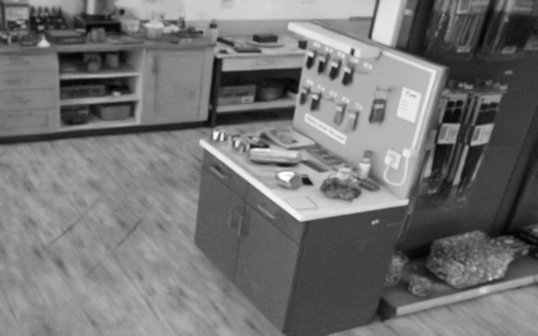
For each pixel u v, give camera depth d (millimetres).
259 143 3424
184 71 5319
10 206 4186
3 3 4905
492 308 3614
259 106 5823
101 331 3161
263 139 3531
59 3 5219
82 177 4647
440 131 3211
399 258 3508
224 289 3560
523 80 3375
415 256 3754
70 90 5111
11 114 4893
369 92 3082
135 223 4123
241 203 3244
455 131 3243
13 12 4959
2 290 3389
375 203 2943
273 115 6176
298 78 6559
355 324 3334
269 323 3326
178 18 5702
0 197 4283
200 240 3720
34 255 3705
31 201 4270
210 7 5775
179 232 4068
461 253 3530
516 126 3539
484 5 2825
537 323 3524
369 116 3025
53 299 3356
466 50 2958
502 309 3614
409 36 2916
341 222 2899
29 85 4838
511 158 3663
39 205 4230
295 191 2985
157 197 4469
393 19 2934
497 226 3994
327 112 3377
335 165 3295
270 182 3049
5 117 4886
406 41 2928
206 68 5380
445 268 3555
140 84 5251
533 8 2890
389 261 3184
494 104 3206
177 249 3888
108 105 5287
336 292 3135
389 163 2996
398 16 2920
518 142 3616
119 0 5407
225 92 5700
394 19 2929
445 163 3336
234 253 3396
